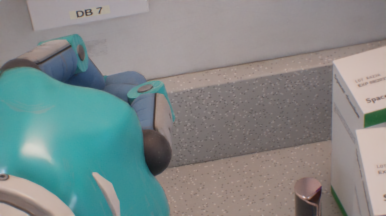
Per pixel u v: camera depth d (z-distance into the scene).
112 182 0.353
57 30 0.845
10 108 0.351
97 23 0.846
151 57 0.880
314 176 0.926
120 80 0.434
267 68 0.891
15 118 0.347
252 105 0.907
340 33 0.894
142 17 0.849
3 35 0.840
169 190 0.929
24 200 0.323
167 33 0.865
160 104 0.402
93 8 0.822
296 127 0.935
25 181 0.328
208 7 0.853
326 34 0.892
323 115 0.930
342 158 0.851
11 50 0.851
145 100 0.405
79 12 0.822
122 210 0.355
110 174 0.353
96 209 0.343
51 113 0.349
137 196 0.362
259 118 0.920
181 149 0.931
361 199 0.722
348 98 0.794
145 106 0.400
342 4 0.872
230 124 0.919
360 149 0.709
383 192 0.683
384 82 0.788
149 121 0.387
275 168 0.936
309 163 0.937
